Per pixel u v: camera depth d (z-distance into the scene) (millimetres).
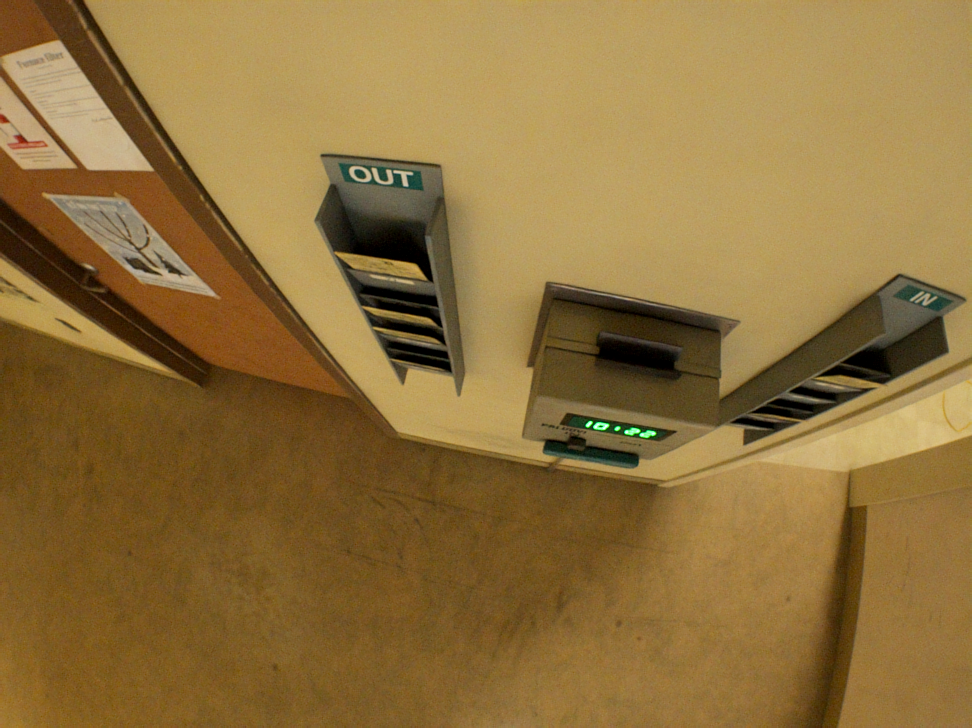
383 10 265
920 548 1244
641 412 530
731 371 682
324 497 1792
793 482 1789
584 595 1653
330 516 1765
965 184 249
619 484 1812
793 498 1763
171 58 311
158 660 1488
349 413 1921
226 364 1899
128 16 266
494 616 1628
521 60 289
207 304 1214
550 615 1627
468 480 1824
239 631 1570
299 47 300
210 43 297
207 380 1968
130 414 1900
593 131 336
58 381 1954
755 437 829
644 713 1458
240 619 1590
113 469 1799
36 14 342
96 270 1140
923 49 181
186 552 1681
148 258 986
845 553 1653
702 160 333
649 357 558
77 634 1486
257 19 276
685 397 535
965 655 859
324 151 412
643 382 543
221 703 1442
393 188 442
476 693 1510
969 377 483
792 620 1563
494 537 1742
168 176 460
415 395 1197
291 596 1639
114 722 1342
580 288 554
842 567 1631
